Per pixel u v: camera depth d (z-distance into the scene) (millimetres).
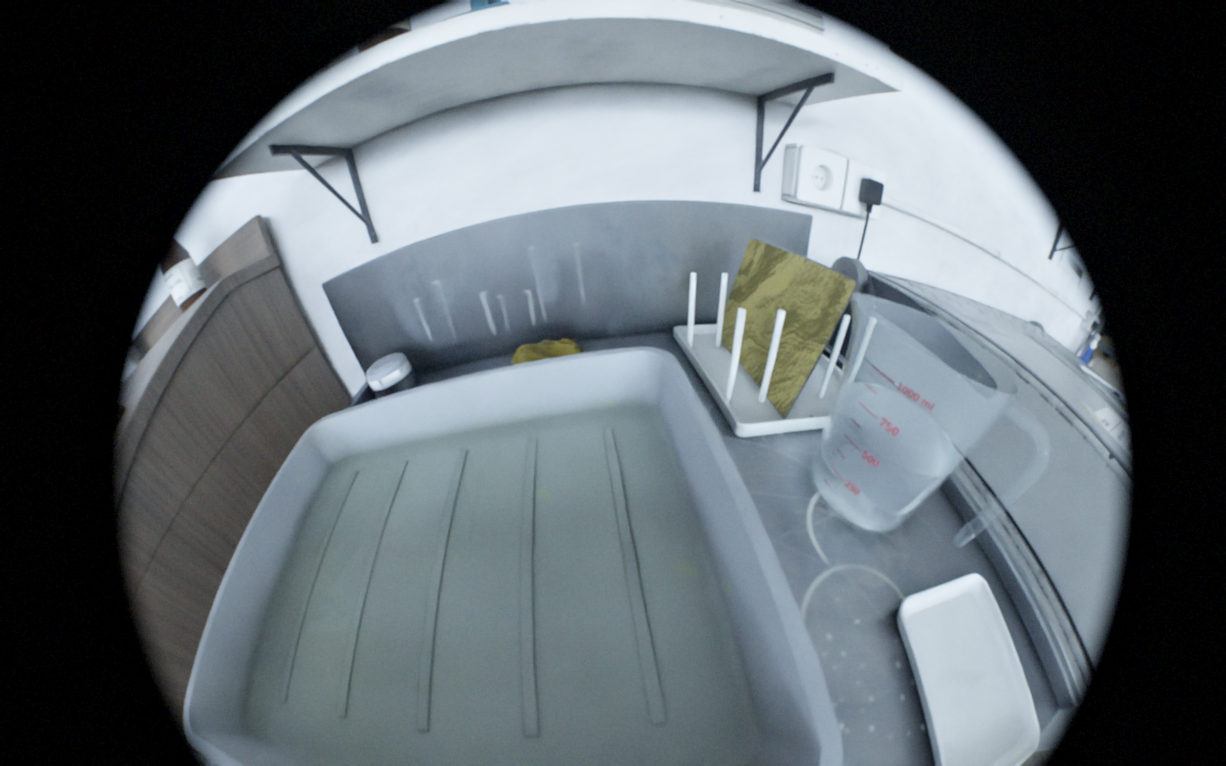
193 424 161
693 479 222
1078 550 108
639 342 424
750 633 146
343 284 295
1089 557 95
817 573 194
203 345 161
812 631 168
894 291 291
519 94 207
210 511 181
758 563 141
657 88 219
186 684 99
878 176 262
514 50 115
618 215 316
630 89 219
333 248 285
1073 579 110
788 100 211
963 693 113
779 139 234
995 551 165
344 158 199
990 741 84
